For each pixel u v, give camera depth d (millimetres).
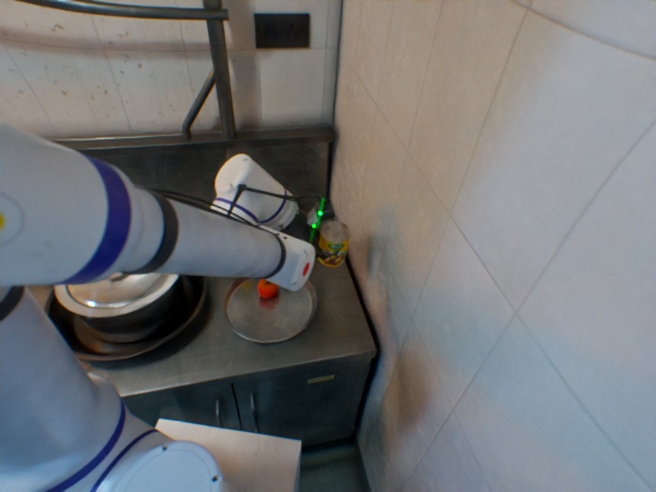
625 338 391
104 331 1018
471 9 559
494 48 520
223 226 524
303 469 1575
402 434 1039
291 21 1112
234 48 1139
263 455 909
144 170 1294
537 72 455
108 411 625
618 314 393
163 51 1107
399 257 912
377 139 966
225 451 911
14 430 504
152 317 1035
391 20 816
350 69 1113
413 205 807
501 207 539
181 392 1024
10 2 1004
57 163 283
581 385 447
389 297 1010
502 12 502
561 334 463
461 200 633
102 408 621
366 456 1451
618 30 374
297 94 1271
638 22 362
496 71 520
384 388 1143
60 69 1094
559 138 434
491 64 528
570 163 423
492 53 525
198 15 973
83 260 310
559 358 471
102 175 323
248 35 1124
